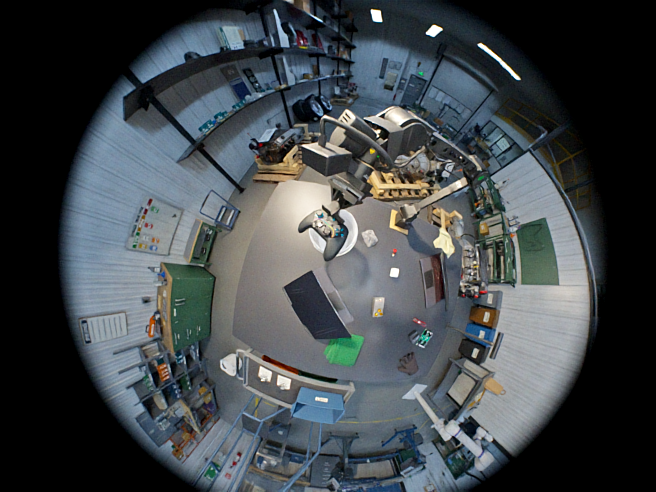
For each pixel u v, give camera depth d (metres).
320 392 0.477
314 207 0.704
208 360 1.042
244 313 0.573
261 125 1.463
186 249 1.005
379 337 0.564
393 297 0.611
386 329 0.573
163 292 0.492
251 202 1.704
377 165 0.179
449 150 0.127
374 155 0.168
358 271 0.638
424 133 0.094
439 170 1.123
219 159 1.116
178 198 0.711
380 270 0.640
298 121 2.331
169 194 0.554
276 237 0.667
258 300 0.595
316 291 0.476
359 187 0.205
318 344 0.555
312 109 1.757
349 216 0.497
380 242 0.669
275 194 0.725
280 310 0.590
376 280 0.630
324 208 0.254
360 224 0.687
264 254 0.647
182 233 0.930
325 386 0.481
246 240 1.577
